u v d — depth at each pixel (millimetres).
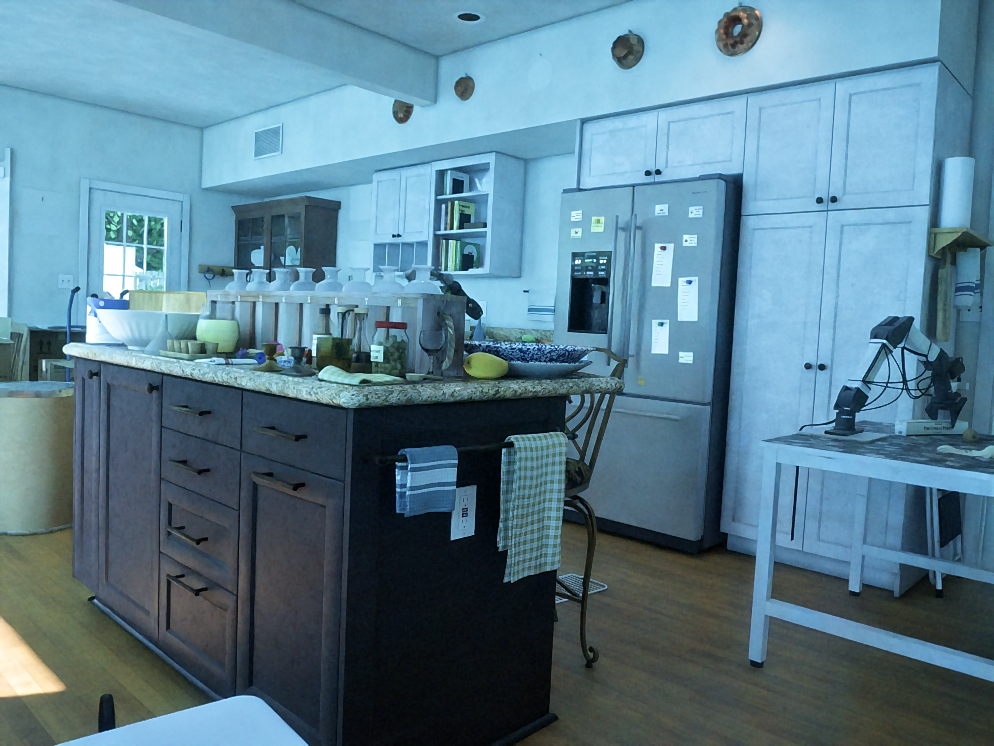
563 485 1842
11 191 6003
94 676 2117
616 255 3724
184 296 3412
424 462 1520
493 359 1804
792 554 3477
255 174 6464
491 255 5071
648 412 3600
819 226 3284
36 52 5098
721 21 3477
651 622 2727
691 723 2030
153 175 6820
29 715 1894
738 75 3499
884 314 3114
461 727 1771
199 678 2106
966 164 2952
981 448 2420
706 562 3470
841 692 2242
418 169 5537
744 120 3511
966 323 3450
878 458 2128
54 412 3405
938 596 3111
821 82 3288
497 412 1779
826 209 3263
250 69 5302
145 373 2145
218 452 1852
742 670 2366
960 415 3471
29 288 6160
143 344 2275
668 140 3790
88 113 6379
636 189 3696
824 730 2019
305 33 4172
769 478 2355
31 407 3339
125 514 2276
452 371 1845
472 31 4419
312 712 1599
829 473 3273
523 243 5281
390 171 5756
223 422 1833
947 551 3500
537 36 4320
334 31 4306
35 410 3349
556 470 1827
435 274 4468
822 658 2478
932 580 3136
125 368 2244
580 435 3945
